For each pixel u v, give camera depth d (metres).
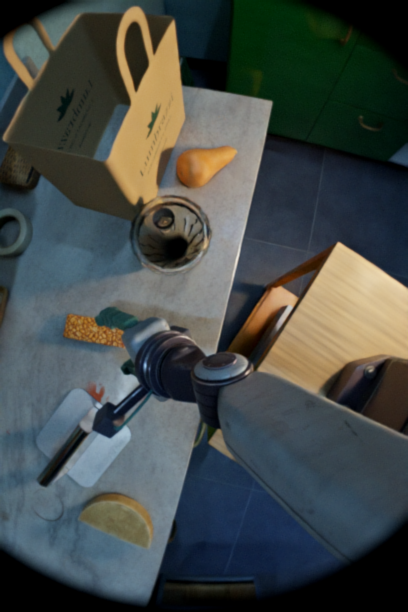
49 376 0.500
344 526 0.084
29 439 0.490
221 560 1.218
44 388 0.498
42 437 0.485
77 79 0.407
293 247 1.356
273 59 0.912
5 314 0.517
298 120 1.187
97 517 0.440
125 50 0.404
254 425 0.144
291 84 1.003
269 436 0.133
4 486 0.483
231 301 1.348
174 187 0.522
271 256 1.359
